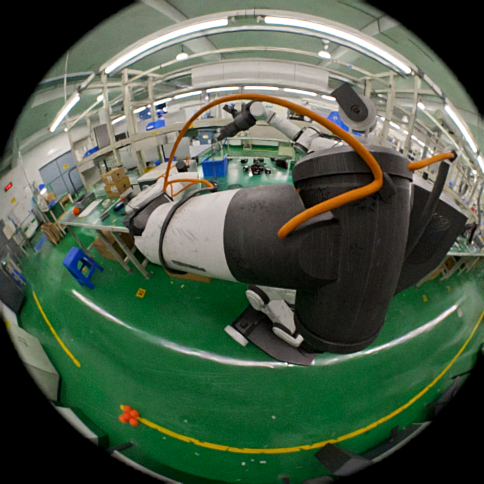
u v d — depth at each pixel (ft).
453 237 0.252
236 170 4.481
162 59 4.975
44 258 3.821
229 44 4.840
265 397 2.101
